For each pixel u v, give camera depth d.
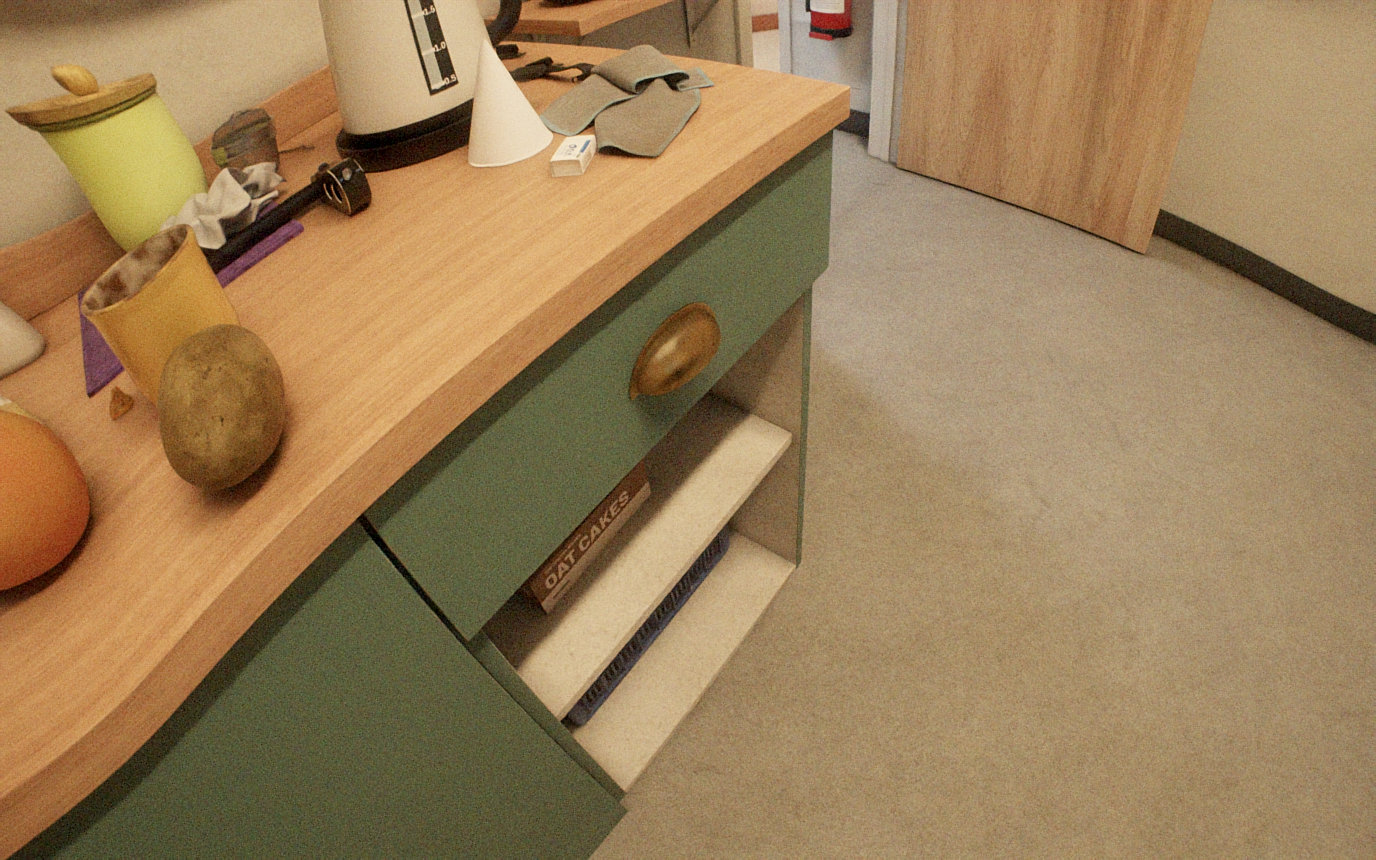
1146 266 1.823
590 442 0.466
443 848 0.506
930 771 0.979
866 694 1.079
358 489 0.297
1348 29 1.185
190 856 0.266
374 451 0.298
